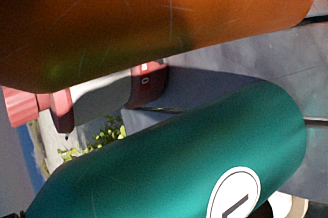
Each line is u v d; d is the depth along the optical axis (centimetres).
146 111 38.6
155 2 7.5
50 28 6.0
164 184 11.4
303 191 18.6
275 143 14.9
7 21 5.4
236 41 20.8
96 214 9.9
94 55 7.5
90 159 12.0
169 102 32.4
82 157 12.4
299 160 16.9
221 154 13.1
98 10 6.5
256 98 16.4
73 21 6.3
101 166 11.5
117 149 12.6
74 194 10.2
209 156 12.8
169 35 8.8
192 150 12.8
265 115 15.4
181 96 29.8
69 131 27.1
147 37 8.3
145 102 31.7
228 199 12.7
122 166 11.6
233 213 13.1
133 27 7.6
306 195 18.4
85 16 6.4
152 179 11.4
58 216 9.8
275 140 14.9
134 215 10.4
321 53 14.6
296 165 16.8
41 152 2531.6
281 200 40.3
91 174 11.1
